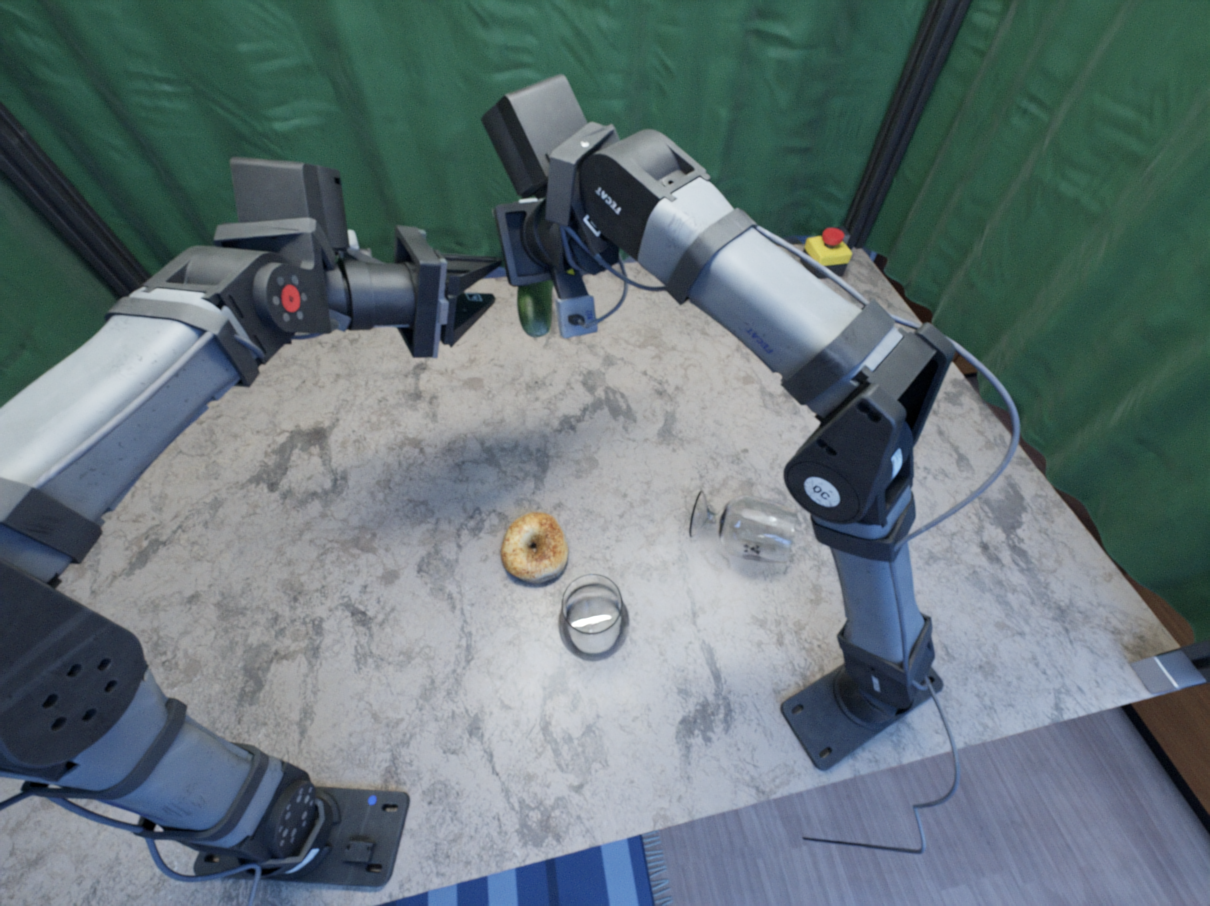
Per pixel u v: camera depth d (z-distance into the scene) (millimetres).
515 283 501
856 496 340
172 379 292
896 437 301
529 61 780
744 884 1158
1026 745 1331
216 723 569
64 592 648
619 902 1131
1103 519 725
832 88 902
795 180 1018
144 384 277
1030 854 1201
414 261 488
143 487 737
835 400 319
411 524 714
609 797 538
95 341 286
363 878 488
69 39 652
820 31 811
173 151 759
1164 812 1254
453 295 473
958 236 896
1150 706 1288
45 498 229
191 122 746
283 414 819
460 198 907
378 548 692
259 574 667
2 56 657
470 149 865
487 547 696
